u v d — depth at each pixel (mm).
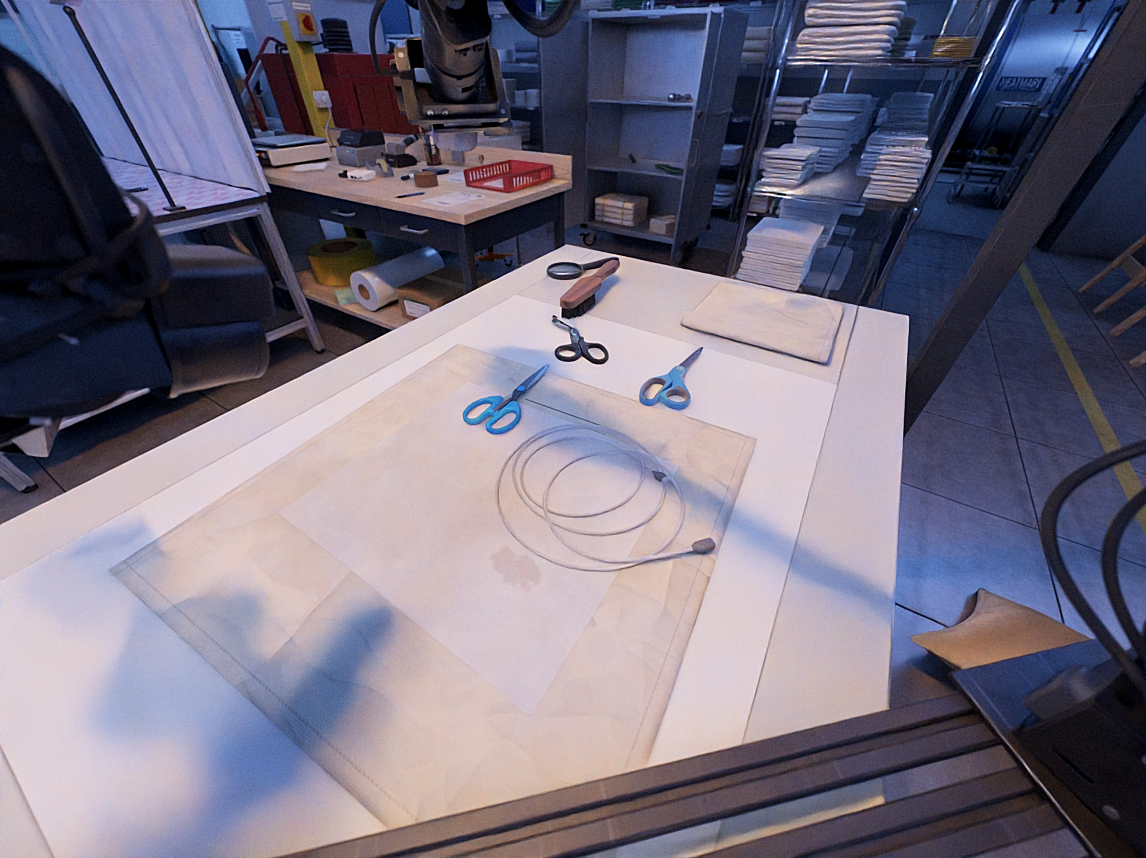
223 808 280
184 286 209
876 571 415
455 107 442
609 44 3244
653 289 934
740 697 331
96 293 185
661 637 363
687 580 404
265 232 2036
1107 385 2269
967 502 1649
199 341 222
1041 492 1690
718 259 3707
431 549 428
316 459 523
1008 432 1969
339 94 2788
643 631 367
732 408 612
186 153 2168
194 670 343
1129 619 215
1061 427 1999
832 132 1891
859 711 324
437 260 2555
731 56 2935
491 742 307
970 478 1745
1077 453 1864
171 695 329
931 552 1477
